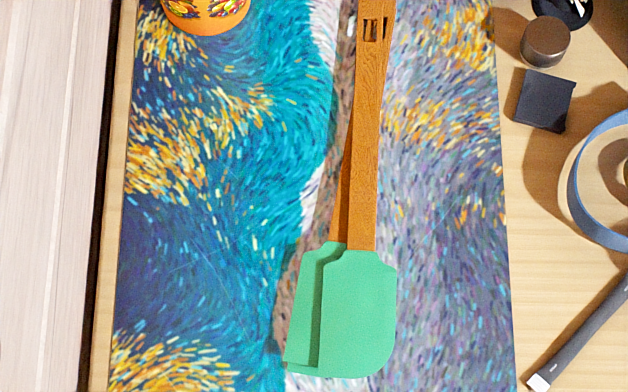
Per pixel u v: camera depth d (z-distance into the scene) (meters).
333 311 0.644
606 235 0.665
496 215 0.690
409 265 0.675
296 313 0.649
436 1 0.748
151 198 0.686
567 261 0.681
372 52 0.717
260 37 0.733
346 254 0.657
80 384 0.661
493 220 0.688
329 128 0.709
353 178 0.679
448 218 0.688
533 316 0.667
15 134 0.496
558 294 0.673
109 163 0.696
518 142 0.711
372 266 0.654
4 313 0.482
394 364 0.651
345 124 0.710
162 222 0.680
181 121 0.707
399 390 0.645
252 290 0.665
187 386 0.642
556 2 0.742
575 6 0.745
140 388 0.640
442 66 0.729
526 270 0.678
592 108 0.723
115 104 0.712
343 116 0.712
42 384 0.559
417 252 0.678
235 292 0.664
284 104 0.714
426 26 0.741
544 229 0.689
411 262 0.676
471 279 0.673
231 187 0.691
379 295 0.648
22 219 0.511
